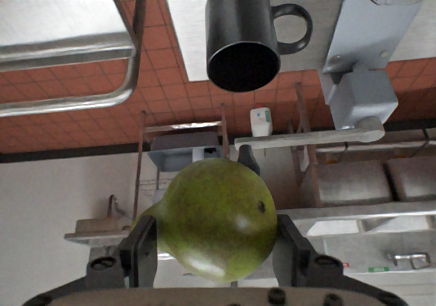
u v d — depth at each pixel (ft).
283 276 0.432
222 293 0.262
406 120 7.815
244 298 0.253
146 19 4.713
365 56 1.440
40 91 6.215
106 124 7.471
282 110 7.193
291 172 7.527
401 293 6.063
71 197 7.872
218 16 1.024
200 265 0.418
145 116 7.209
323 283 0.316
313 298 0.255
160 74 5.880
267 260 6.485
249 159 1.342
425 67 5.982
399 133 7.693
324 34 1.328
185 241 0.409
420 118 7.771
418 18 1.268
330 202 5.071
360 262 6.270
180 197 0.425
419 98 6.951
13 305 6.790
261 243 0.420
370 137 1.386
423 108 7.344
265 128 6.828
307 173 5.605
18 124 7.322
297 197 7.219
